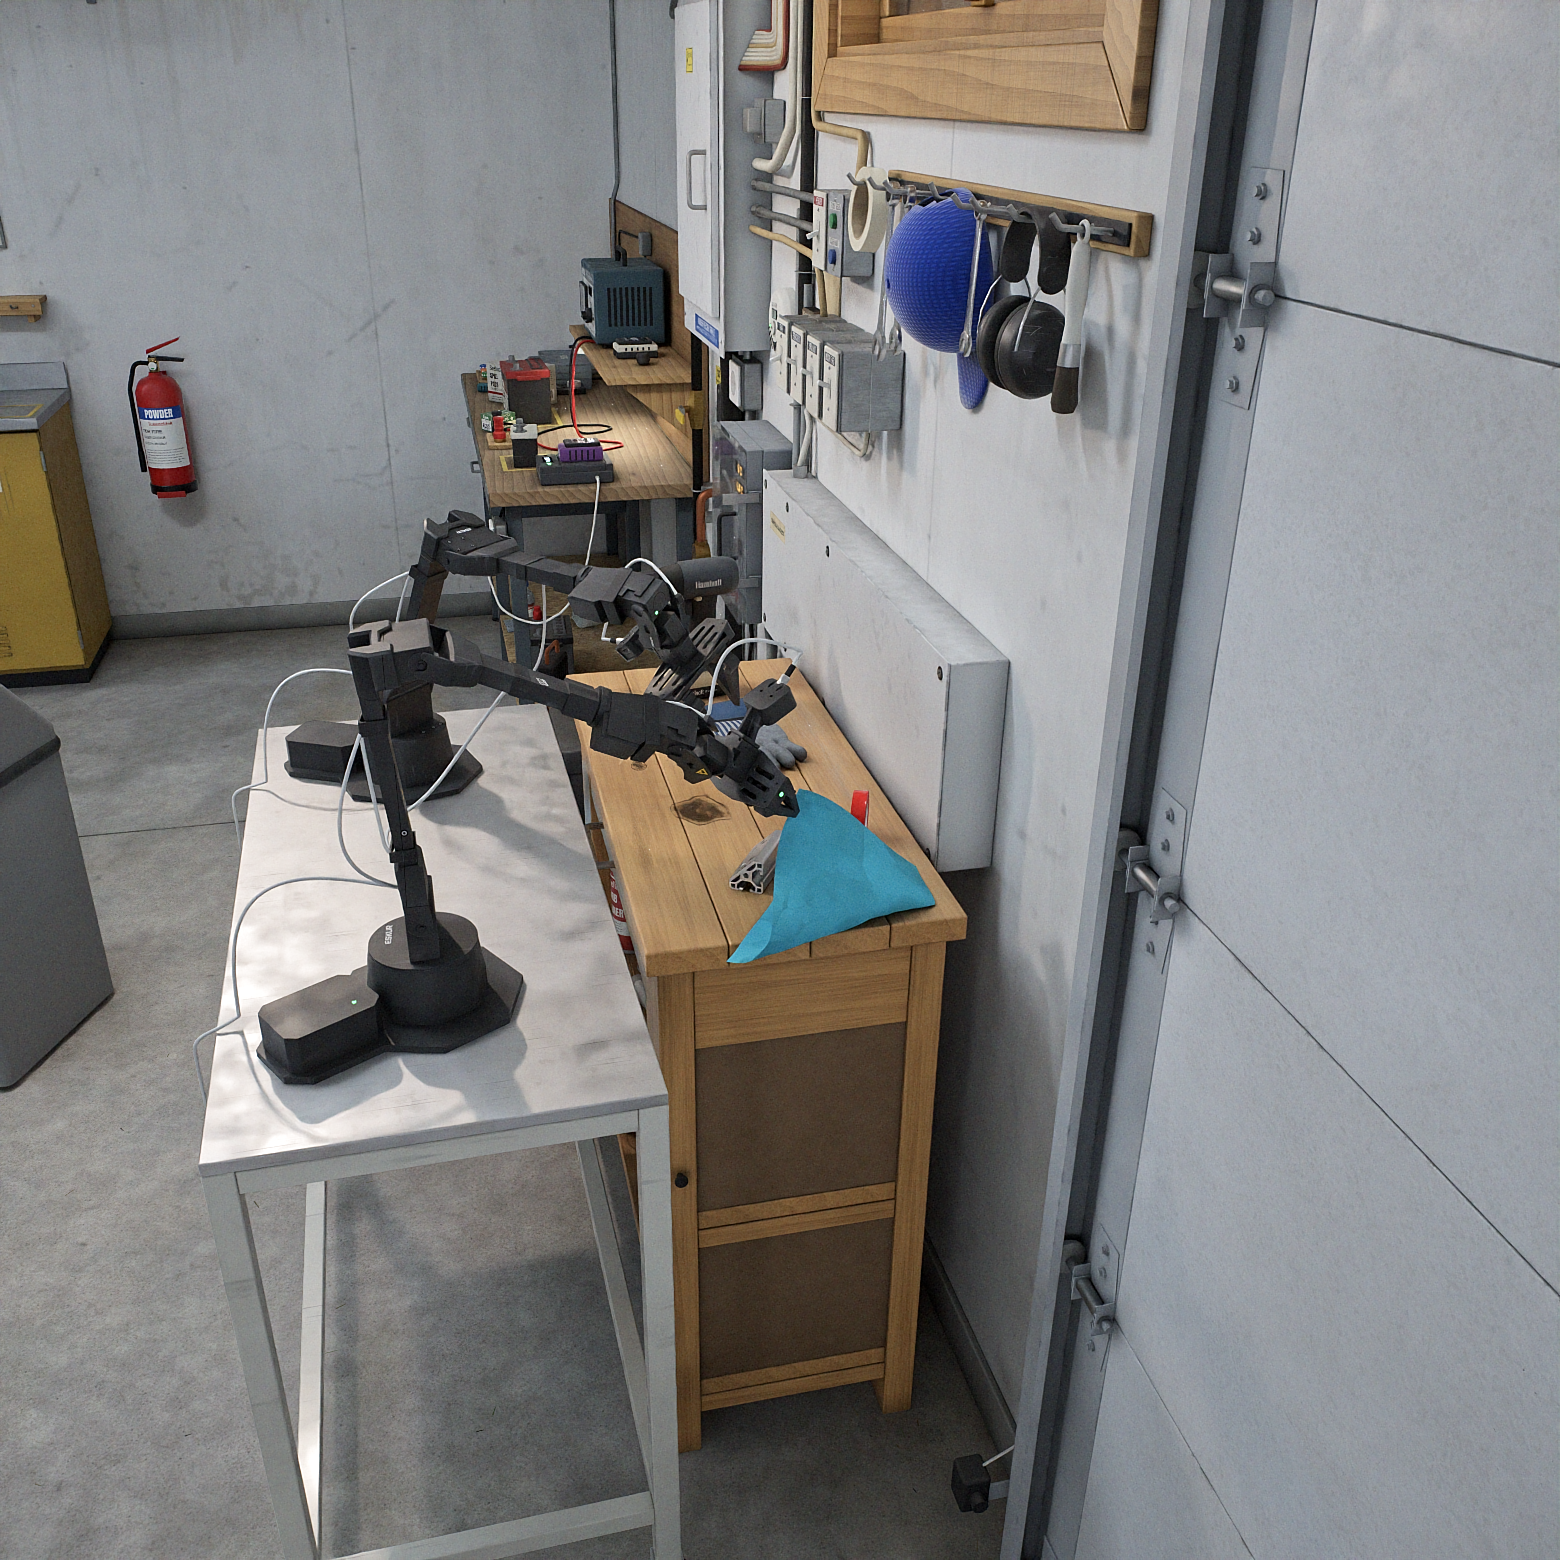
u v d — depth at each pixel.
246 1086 1.514
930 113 1.848
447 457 5.145
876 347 2.019
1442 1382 1.005
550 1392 2.200
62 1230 2.497
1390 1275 1.054
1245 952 1.213
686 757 1.589
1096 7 1.550
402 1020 1.599
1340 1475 1.144
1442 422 0.916
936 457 2.005
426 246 4.827
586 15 4.637
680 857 1.880
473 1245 2.479
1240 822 1.202
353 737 2.193
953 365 1.908
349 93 4.578
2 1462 2.072
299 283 4.786
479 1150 1.483
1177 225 1.140
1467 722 0.919
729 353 3.070
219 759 4.246
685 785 2.074
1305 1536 1.205
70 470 4.698
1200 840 1.271
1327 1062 1.109
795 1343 2.069
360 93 4.585
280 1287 2.386
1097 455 1.520
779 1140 1.896
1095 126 1.412
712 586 2.294
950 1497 2.041
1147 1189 1.443
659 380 3.521
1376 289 0.966
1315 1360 1.165
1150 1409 1.485
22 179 4.471
